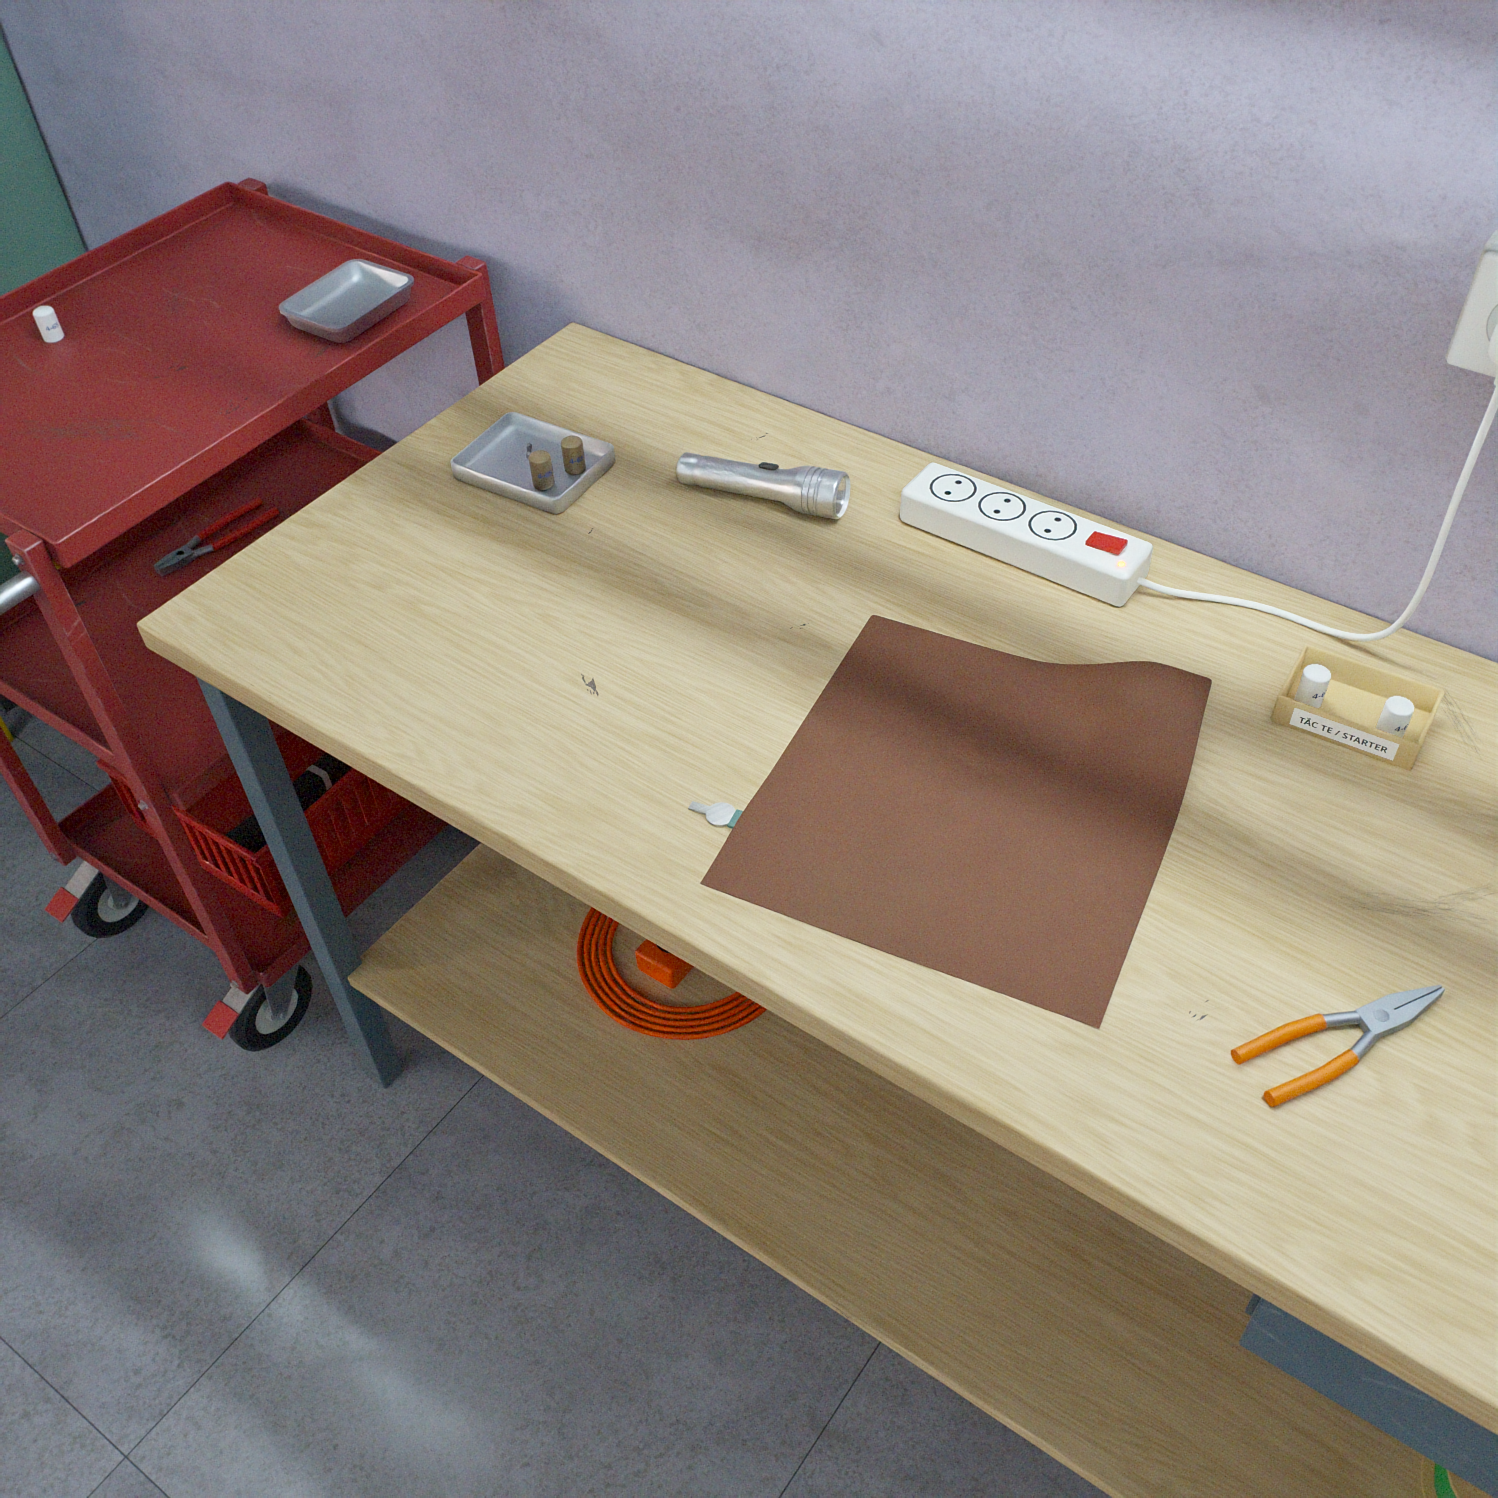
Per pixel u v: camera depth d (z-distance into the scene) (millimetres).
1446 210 1014
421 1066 1900
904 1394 1598
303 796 1974
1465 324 1018
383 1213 1763
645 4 1303
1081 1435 1336
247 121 1746
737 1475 1547
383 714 1206
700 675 1225
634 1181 1780
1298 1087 933
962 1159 1526
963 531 1313
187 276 1668
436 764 1166
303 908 1614
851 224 1319
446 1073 1892
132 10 1745
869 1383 1607
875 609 1274
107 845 1964
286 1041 1933
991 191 1214
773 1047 1625
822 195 1318
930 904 1054
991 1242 1463
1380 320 1089
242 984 1780
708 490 1399
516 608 1292
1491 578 1164
